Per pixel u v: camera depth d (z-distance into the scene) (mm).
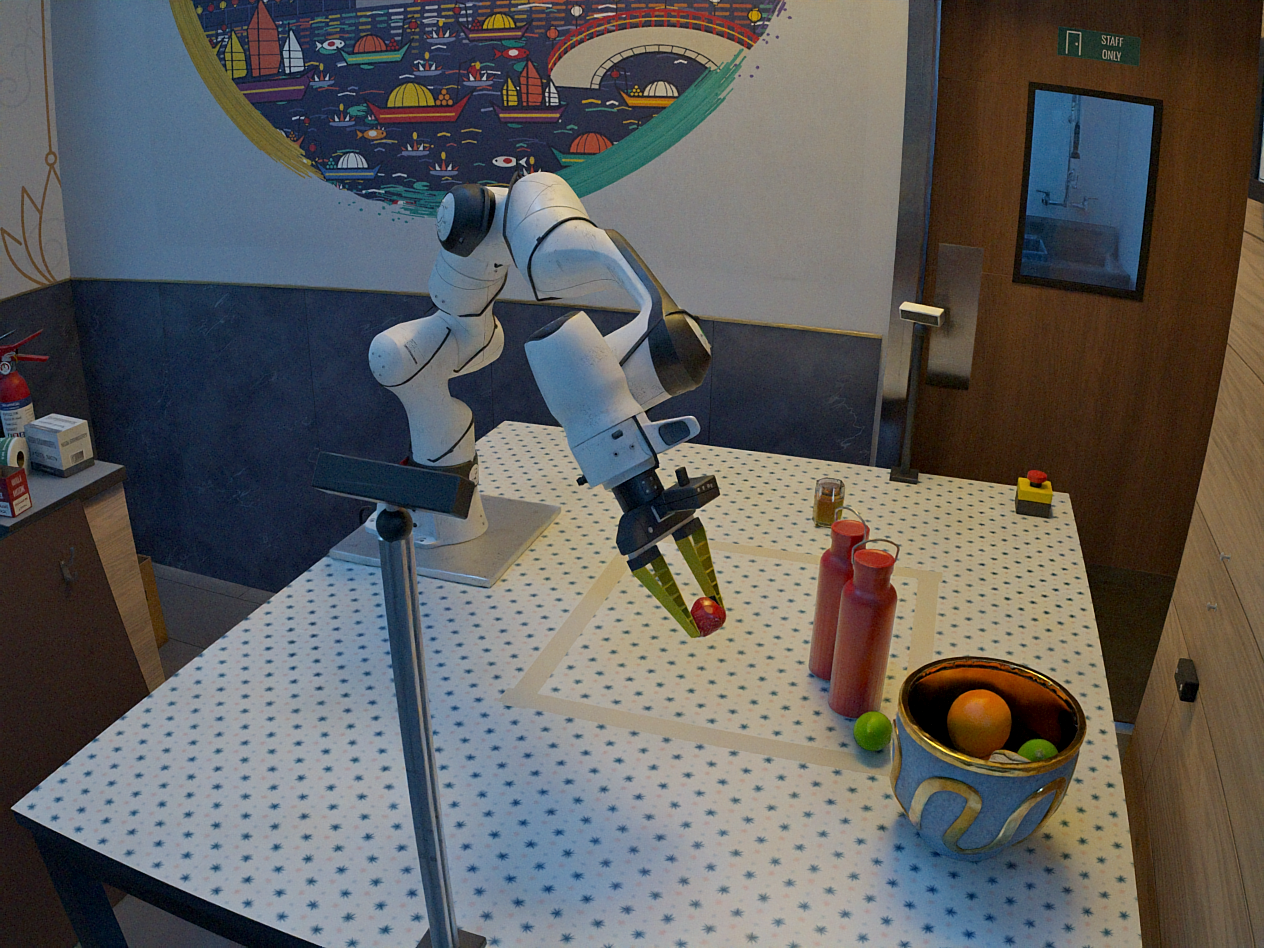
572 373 1007
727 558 1718
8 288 2859
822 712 1302
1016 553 1738
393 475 698
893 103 2072
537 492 1974
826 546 1763
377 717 1280
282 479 3072
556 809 1123
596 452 1015
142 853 1011
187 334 2996
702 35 2155
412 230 2599
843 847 1061
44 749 1803
